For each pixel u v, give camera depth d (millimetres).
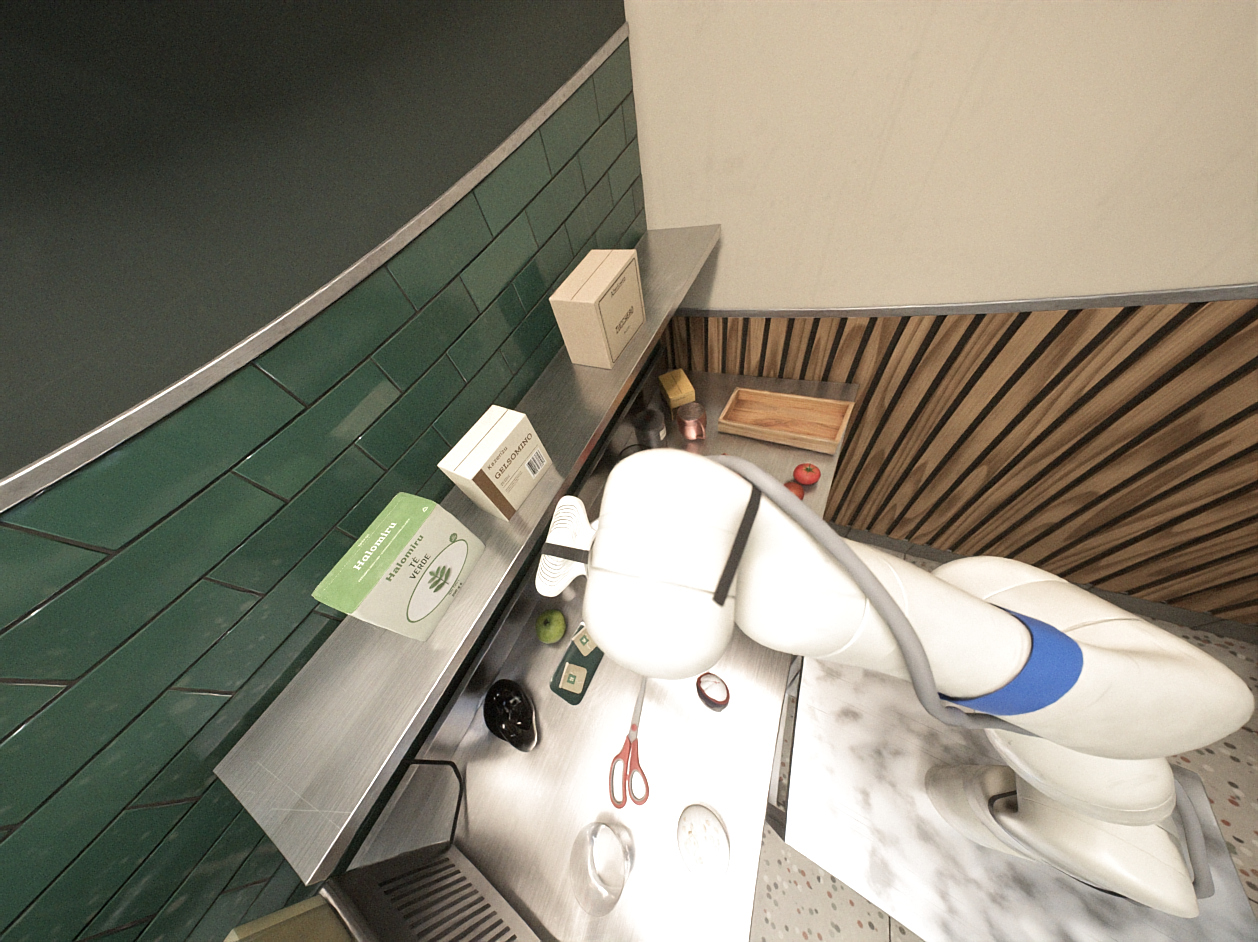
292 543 511
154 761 473
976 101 741
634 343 798
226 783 495
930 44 719
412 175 537
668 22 816
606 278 692
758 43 784
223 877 574
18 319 342
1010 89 724
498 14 605
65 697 409
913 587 210
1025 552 1442
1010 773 612
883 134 800
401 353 565
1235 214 756
